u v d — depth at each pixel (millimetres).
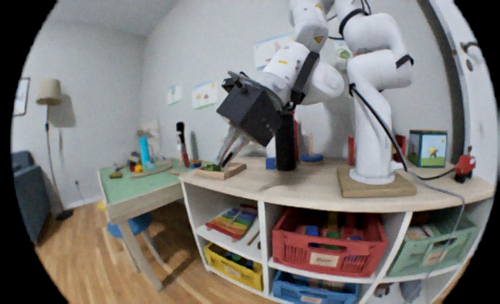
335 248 329
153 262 561
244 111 209
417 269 140
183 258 648
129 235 359
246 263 552
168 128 1336
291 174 464
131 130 1668
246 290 466
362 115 280
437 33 216
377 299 231
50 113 576
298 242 325
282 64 236
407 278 149
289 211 443
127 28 1256
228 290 463
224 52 882
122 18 1018
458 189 113
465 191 91
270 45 717
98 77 1129
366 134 276
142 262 369
